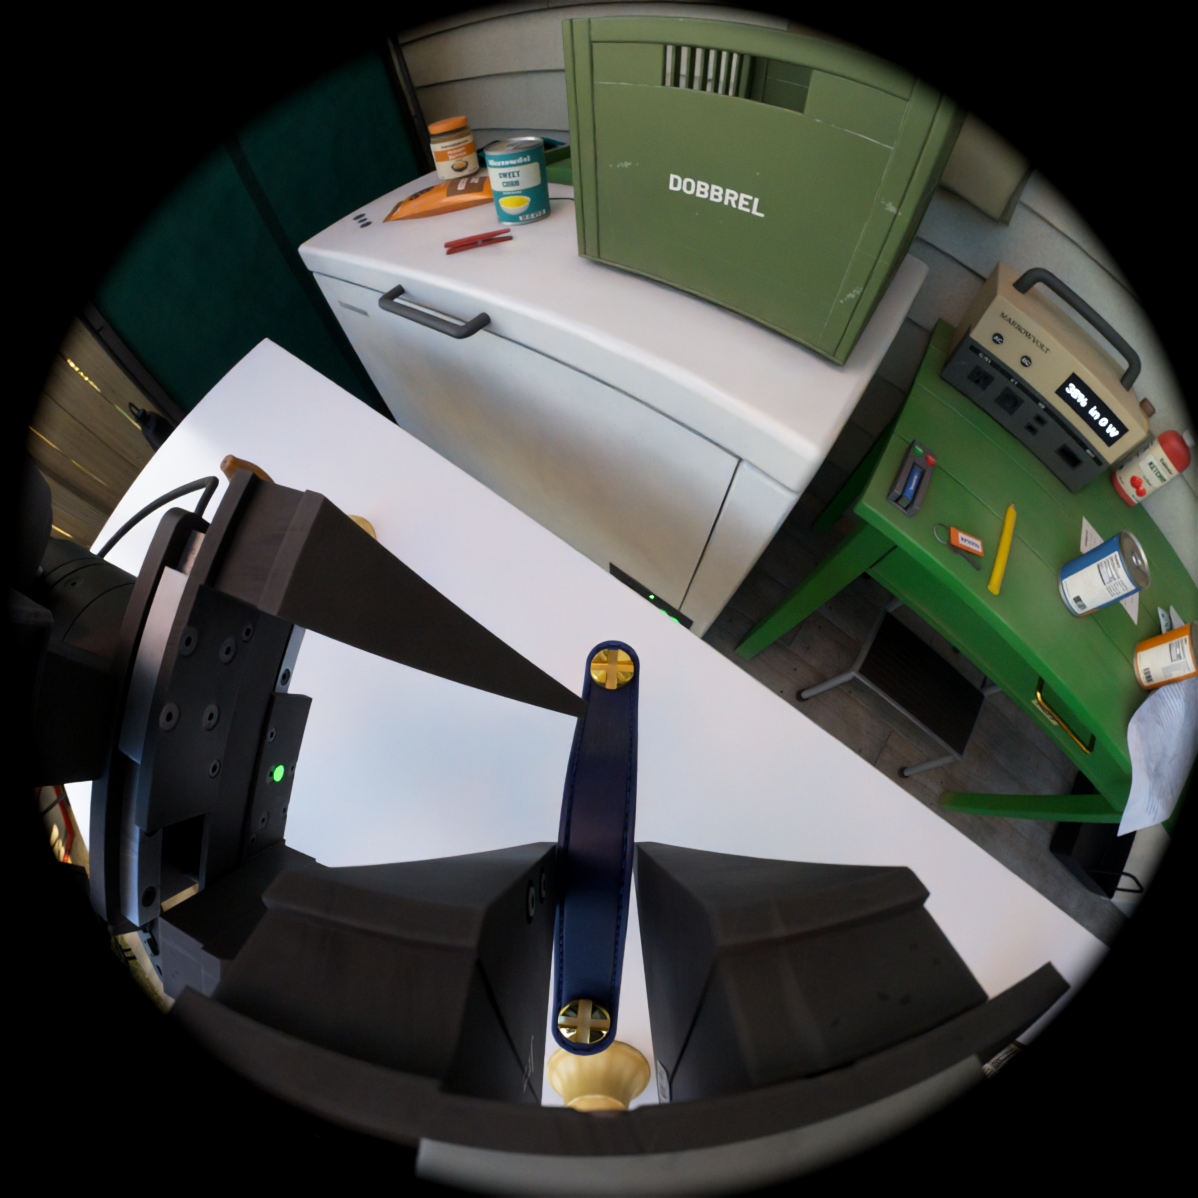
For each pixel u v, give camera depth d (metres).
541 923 0.072
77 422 0.752
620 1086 0.185
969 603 0.387
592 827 0.109
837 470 1.117
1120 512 0.415
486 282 0.384
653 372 0.343
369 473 0.387
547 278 0.382
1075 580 0.344
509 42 0.433
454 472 0.383
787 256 0.265
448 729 0.309
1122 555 0.268
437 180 0.544
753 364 0.332
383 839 0.280
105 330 0.365
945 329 0.529
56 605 0.054
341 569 0.075
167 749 0.055
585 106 0.214
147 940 0.193
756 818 0.285
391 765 0.299
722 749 0.302
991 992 0.205
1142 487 0.374
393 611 0.084
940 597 0.457
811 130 0.162
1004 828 0.899
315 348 0.852
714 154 0.216
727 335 0.345
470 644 0.099
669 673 0.321
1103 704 0.320
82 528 0.959
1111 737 0.305
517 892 0.052
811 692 1.007
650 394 0.370
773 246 0.264
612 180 0.278
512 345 0.439
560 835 0.108
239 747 0.084
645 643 0.329
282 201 0.514
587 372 0.399
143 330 0.444
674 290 0.370
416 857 0.276
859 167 0.168
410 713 0.313
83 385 0.706
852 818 0.280
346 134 0.493
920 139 0.124
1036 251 0.331
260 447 0.412
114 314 0.364
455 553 0.356
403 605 0.086
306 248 0.487
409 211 0.447
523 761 0.302
